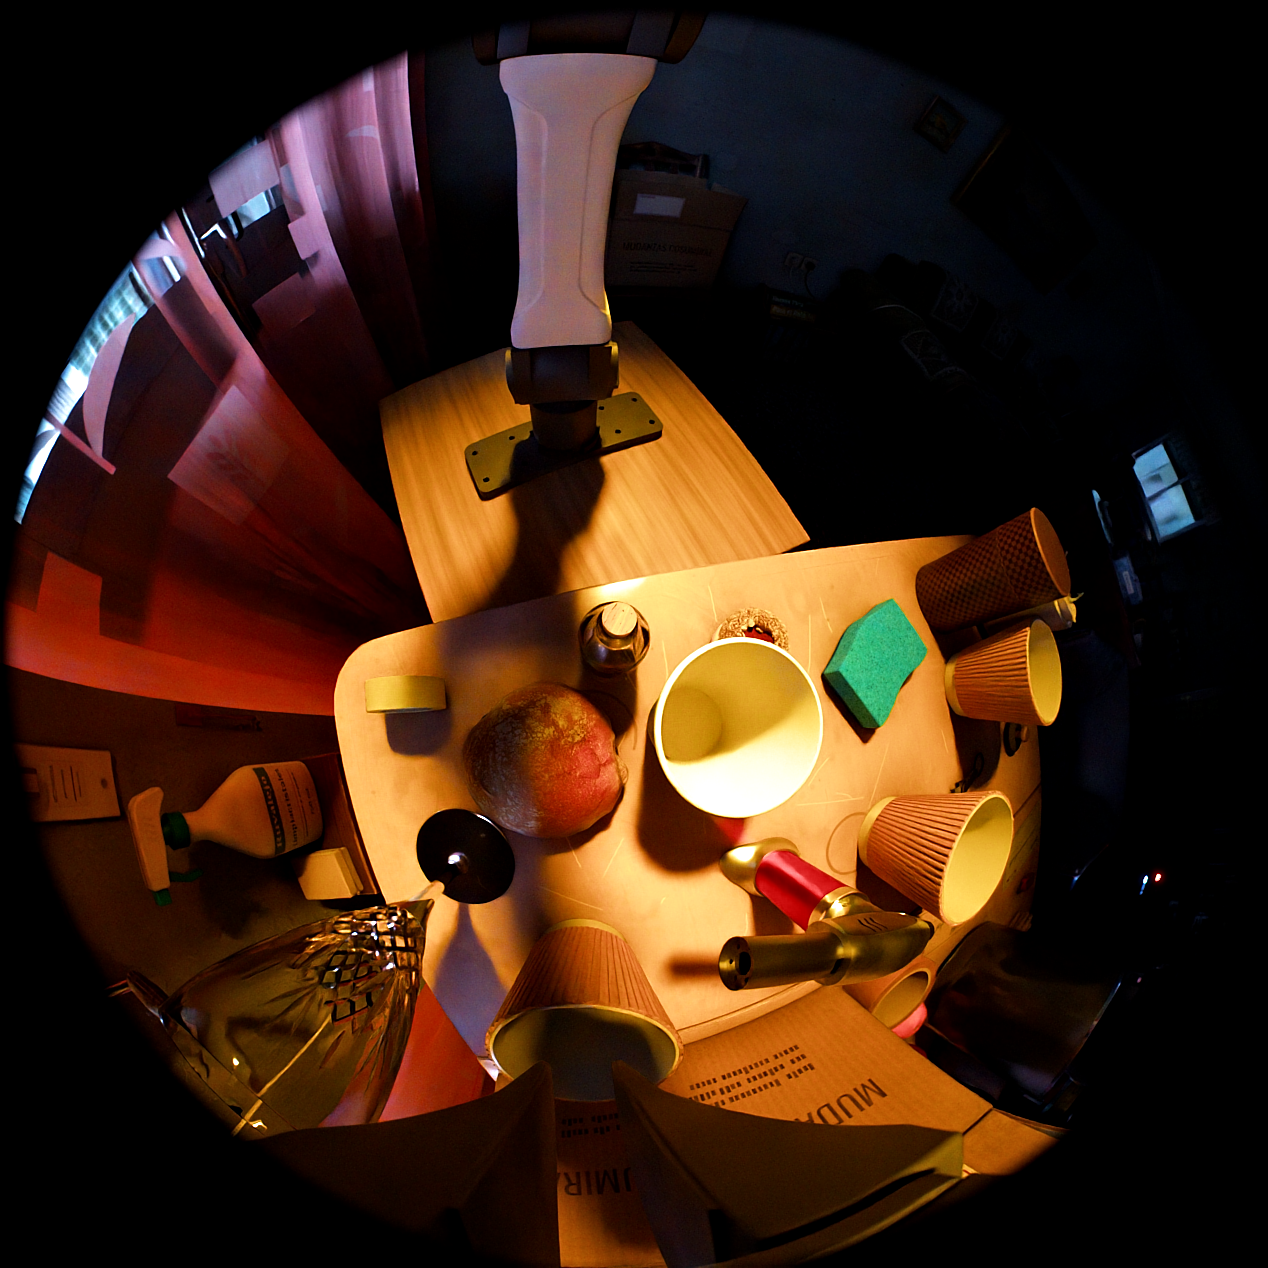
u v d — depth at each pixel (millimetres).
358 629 431
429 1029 202
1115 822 440
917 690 297
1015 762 310
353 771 209
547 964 148
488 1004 183
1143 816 946
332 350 254
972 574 245
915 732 288
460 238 625
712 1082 143
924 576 310
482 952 196
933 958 243
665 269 716
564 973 137
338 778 324
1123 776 488
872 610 291
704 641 271
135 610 112
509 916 208
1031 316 814
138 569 116
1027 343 859
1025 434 1214
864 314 971
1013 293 716
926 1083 66
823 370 1478
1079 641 539
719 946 225
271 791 232
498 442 311
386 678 179
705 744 250
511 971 196
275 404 159
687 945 222
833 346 1172
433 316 671
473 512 304
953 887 186
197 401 151
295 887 257
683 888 232
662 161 451
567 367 201
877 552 320
